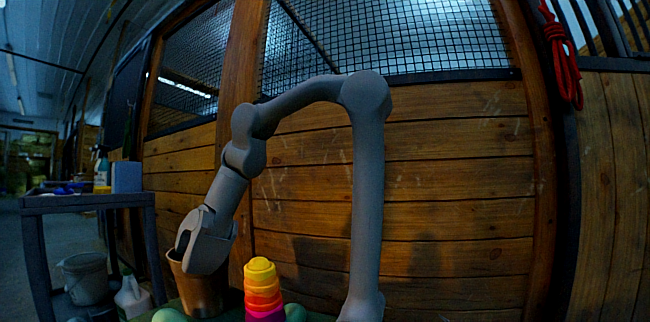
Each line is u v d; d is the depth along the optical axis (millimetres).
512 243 501
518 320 461
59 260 1089
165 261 1142
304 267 748
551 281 404
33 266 253
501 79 532
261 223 825
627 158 306
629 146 303
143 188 1284
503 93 530
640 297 244
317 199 740
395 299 623
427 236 603
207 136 978
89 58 2648
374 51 4083
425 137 620
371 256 263
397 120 654
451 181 586
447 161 594
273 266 301
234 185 343
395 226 641
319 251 728
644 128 279
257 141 360
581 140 372
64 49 2125
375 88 251
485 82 551
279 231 805
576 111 378
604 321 288
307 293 739
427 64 3928
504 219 517
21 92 2640
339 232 705
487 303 511
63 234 1708
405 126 644
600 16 323
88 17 1775
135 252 1204
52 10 1345
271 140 822
